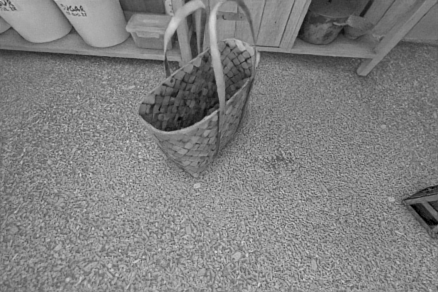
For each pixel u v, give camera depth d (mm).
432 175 678
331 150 718
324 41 861
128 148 690
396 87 929
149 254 516
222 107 400
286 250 534
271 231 559
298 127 772
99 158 664
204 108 723
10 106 771
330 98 870
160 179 632
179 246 529
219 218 573
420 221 582
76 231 539
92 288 473
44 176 622
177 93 529
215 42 285
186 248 527
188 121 674
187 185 624
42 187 603
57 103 792
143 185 618
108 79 882
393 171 681
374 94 896
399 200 624
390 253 540
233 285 487
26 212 561
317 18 789
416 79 968
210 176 644
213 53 301
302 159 693
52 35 876
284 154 701
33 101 793
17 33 911
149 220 562
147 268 499
